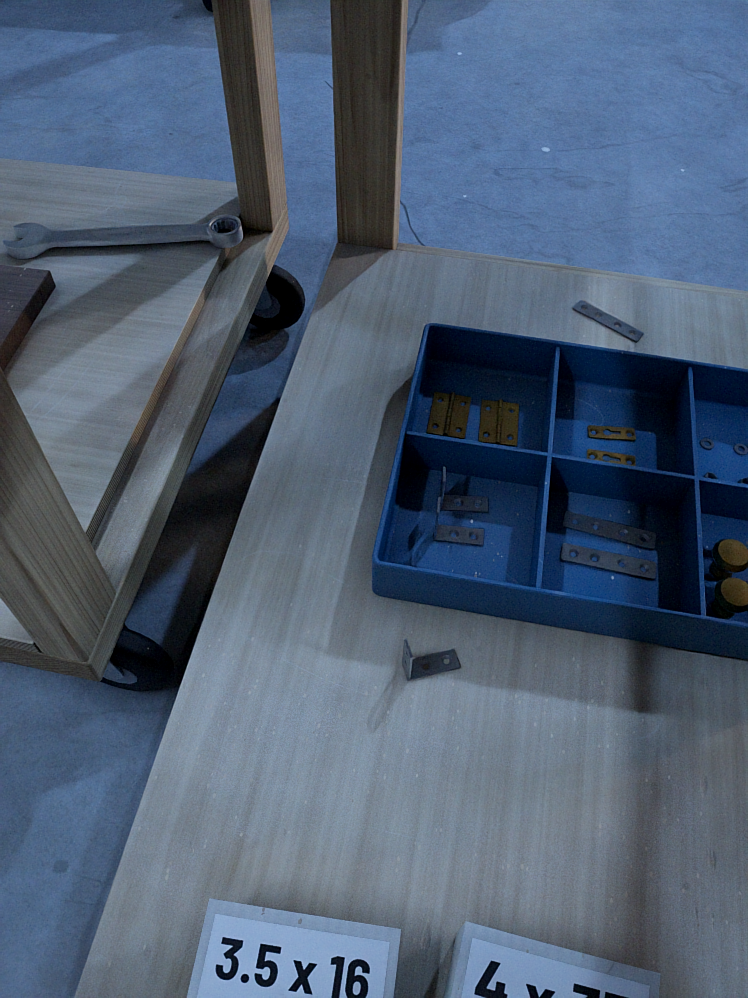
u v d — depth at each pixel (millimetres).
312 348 773
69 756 716
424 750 547
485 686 574
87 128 1332
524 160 1281
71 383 744
